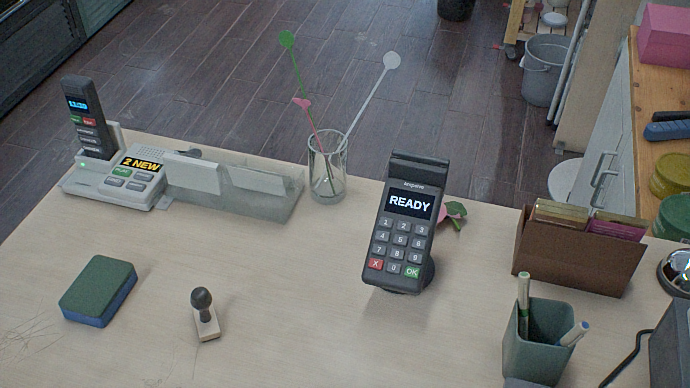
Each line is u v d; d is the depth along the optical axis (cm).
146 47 308.8
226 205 103.6
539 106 279.3
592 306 90.4
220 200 104.4
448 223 101.5
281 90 285.0
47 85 285.1
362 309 89.4
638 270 95.2
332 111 274.6
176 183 101.9
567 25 296.9
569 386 81.4
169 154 99.1
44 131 262.0
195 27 322.9
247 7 338.7
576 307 90.2
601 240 84.8
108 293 86.8
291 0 344.5
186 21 326.9
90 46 308.7
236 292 91.2
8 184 239.5
